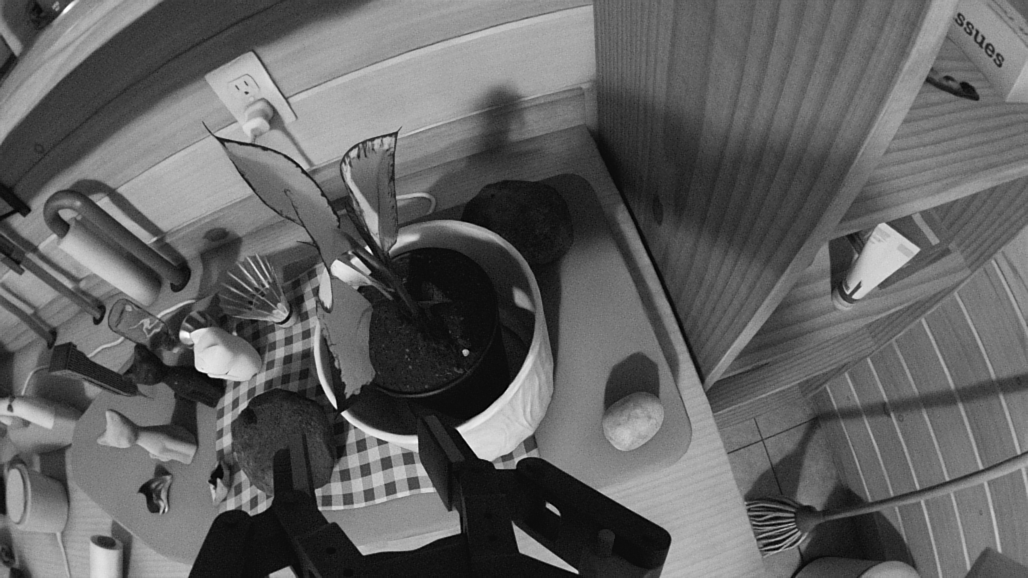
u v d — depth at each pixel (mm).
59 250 537
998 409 527
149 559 444
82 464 426
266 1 378
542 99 586
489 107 599
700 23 275
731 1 229
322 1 401
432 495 368
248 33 402
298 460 143
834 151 195
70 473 514
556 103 590
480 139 617
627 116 511
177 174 525
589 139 622
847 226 249
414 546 427
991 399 545
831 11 156
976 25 266
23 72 145
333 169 593
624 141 556
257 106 469
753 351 536
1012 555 443
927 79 283
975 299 565
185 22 359
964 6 269
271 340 458
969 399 606
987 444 556
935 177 248
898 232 400
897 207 244
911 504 805
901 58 129
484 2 455
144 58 370
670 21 317
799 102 208
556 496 137
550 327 419
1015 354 479
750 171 286
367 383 185
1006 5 245
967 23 277
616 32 442
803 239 248
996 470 429
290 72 463
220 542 99
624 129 539
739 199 315
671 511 408
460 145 618
